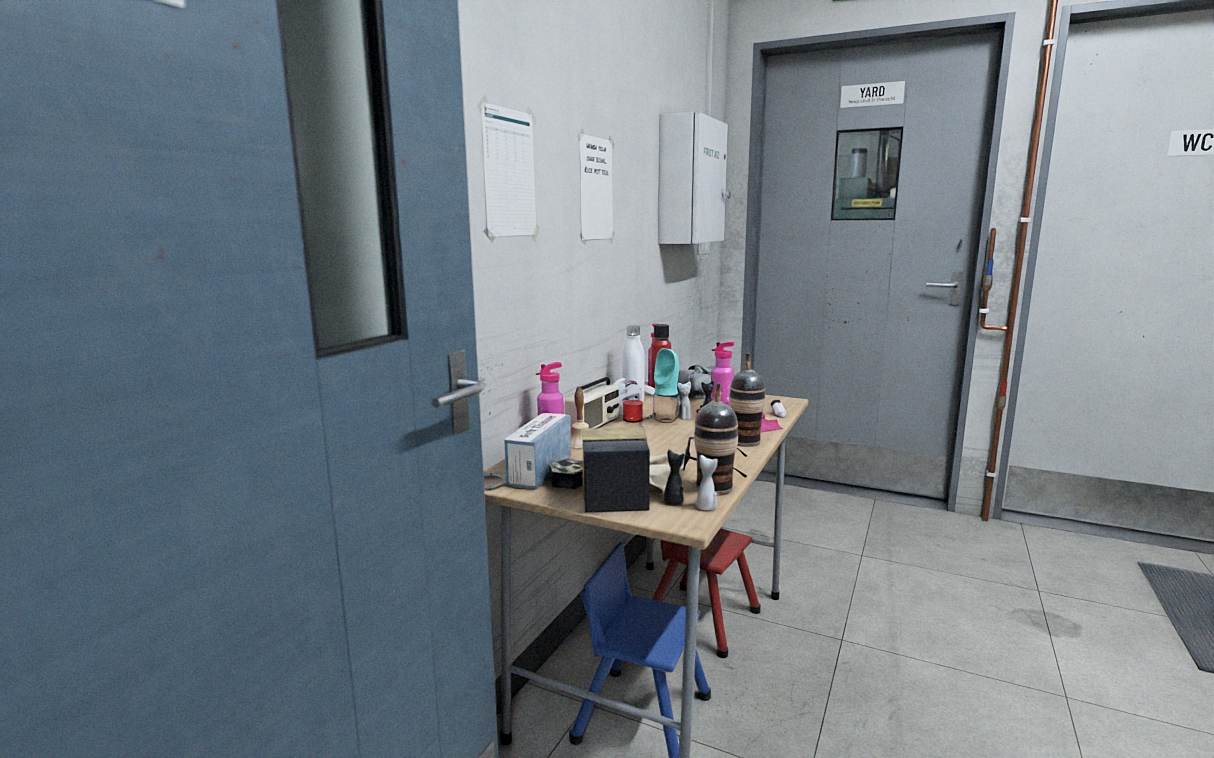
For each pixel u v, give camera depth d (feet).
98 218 2.167
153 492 2.406
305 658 3.098
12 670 2.073
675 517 4.379
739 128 10.062
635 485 4.424
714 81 9.514
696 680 5.993
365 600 3.410
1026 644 6.800
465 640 4.234
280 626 2.956
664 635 5.483
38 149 2.007
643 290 7.910
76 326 2.140
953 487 9.796
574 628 7.091
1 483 2.003
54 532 2.139
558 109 5.822
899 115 9.436
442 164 3.619
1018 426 9.599
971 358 9.335
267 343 2.764
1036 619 7.222
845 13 9.126
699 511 4.467
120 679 2.365
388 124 3.262
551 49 5.632
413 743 3.865
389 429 3.448
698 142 7.710
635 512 4.457
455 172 3.721
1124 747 5.473
